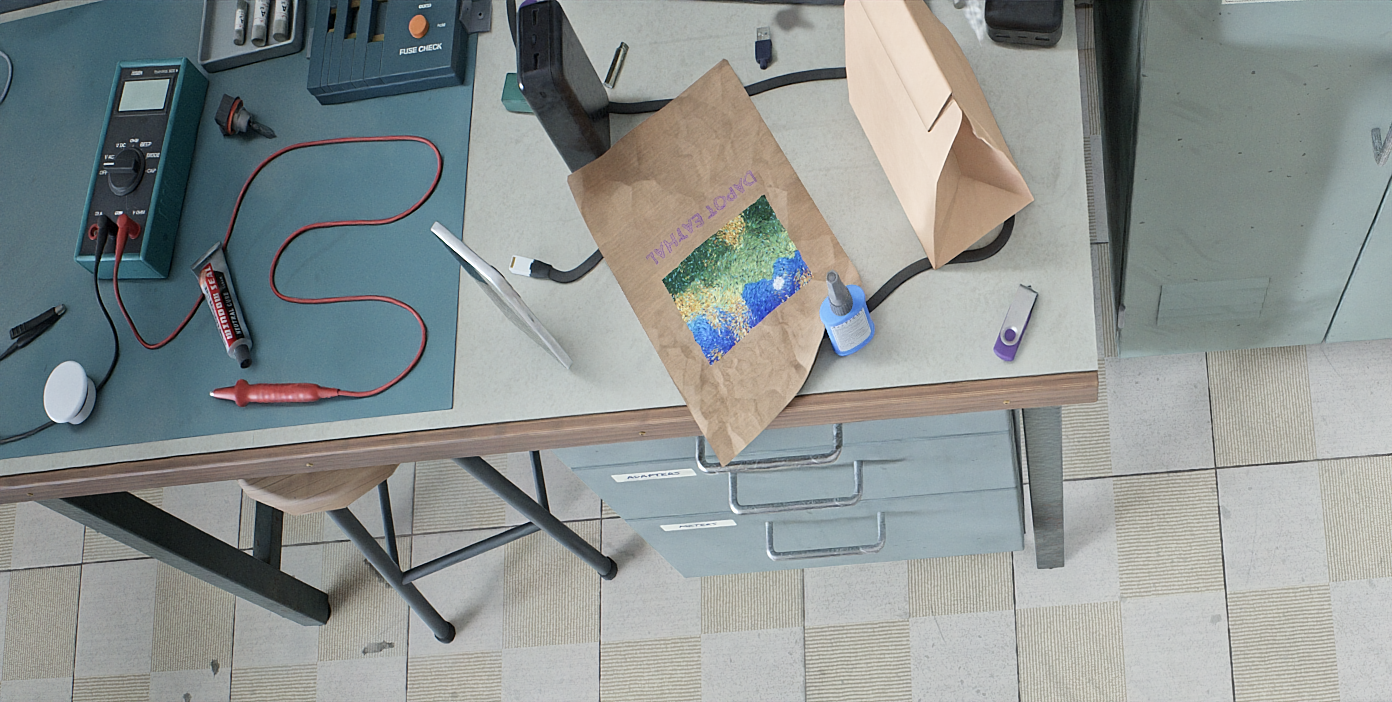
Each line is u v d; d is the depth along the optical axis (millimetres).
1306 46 1232
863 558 1672
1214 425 1959
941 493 1465
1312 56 1248
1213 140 1374
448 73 1153
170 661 1853
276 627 1868
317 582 1884
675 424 1118
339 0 1158
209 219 1143
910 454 1335
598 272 1138
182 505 1904
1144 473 1942
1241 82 1280
